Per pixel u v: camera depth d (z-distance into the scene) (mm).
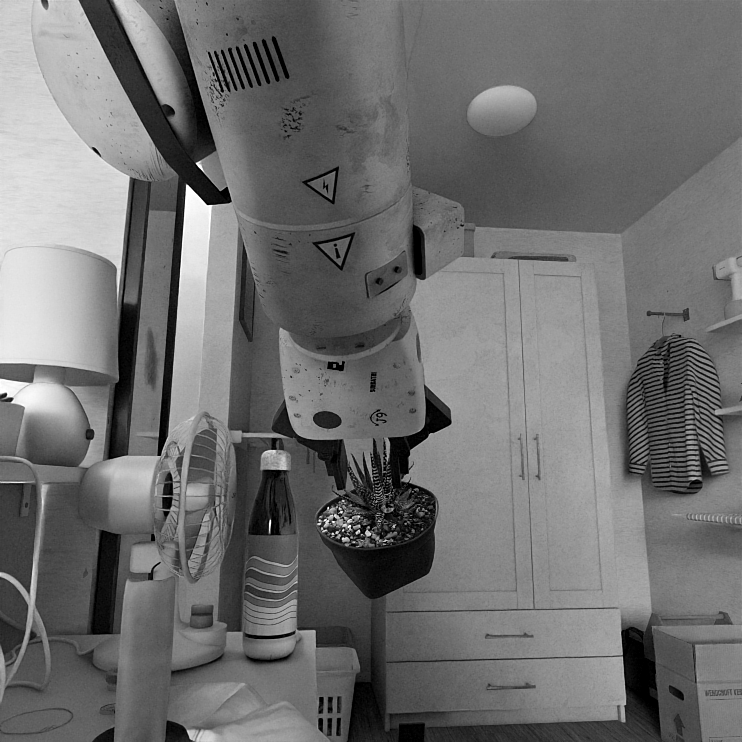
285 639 740
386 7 238
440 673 2338
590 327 2695
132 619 181
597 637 2429
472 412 2567
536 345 2650
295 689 633
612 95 2253
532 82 2182
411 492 549
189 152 298
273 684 648
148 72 267
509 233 3421
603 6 1834
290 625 749
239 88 241
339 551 483
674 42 1981
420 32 1943
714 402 2483
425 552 500
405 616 2366
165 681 183
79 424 798
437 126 2454
